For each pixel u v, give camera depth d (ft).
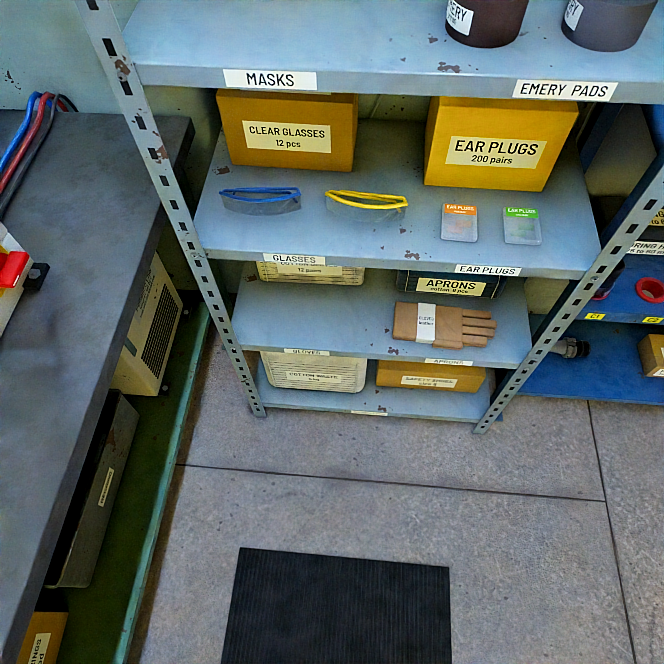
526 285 4.860
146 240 2.828
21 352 2.476
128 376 4.250
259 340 3.911
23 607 1.946
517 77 1.823
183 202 2.537
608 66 1.833
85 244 2.821
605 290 3.522
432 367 4.702
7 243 2.512
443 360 3.822
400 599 4.411
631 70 1.818
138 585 3.881
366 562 4.566
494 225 2.915
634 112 3.178
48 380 2.395
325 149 3.022
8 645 1.873
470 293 3.997
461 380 4.759
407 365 4.718
